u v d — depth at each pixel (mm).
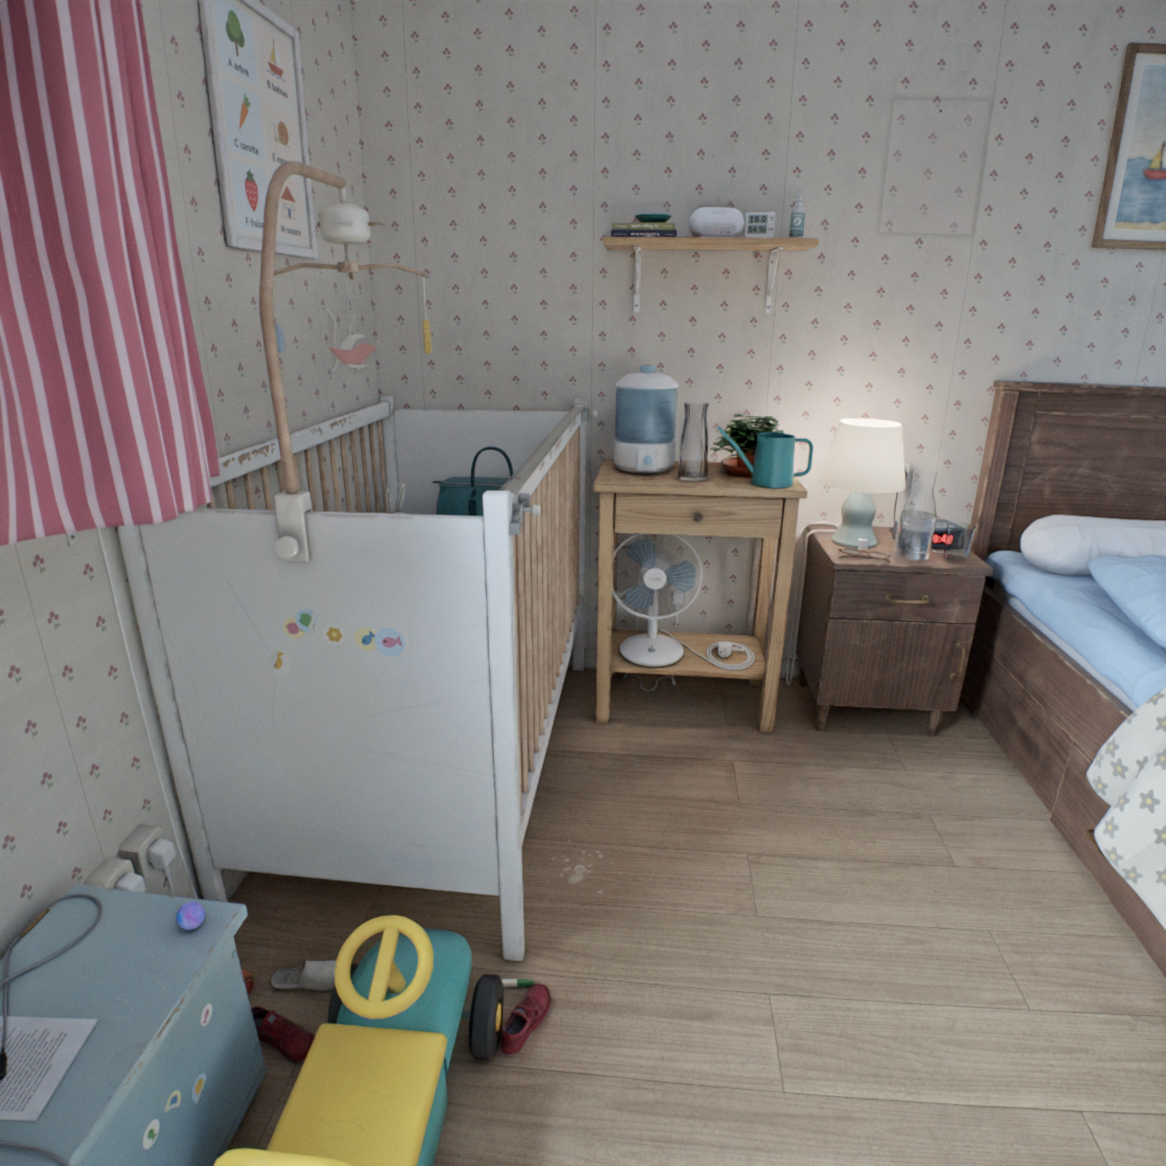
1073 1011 1276
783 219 2015
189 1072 937
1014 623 1982
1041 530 2014
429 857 1330
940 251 1999
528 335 2199
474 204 2085
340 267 1265
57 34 687
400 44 1959
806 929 1470
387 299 2204
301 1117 902
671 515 1973
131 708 1230
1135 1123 1081
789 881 1598
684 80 1921
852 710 2293
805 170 1966
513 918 1356
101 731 1160
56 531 832
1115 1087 1138
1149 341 2016
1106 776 1385
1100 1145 1053
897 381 2132
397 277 2178
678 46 1894
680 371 2189
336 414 2002
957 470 2202
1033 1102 1122
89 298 773
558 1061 1203
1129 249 1941
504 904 1346
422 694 1209
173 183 1266
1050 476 2137
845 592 1978
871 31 1834
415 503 2389
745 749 2088
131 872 1181
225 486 1438
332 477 1931
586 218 2068
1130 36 1769
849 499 2051
